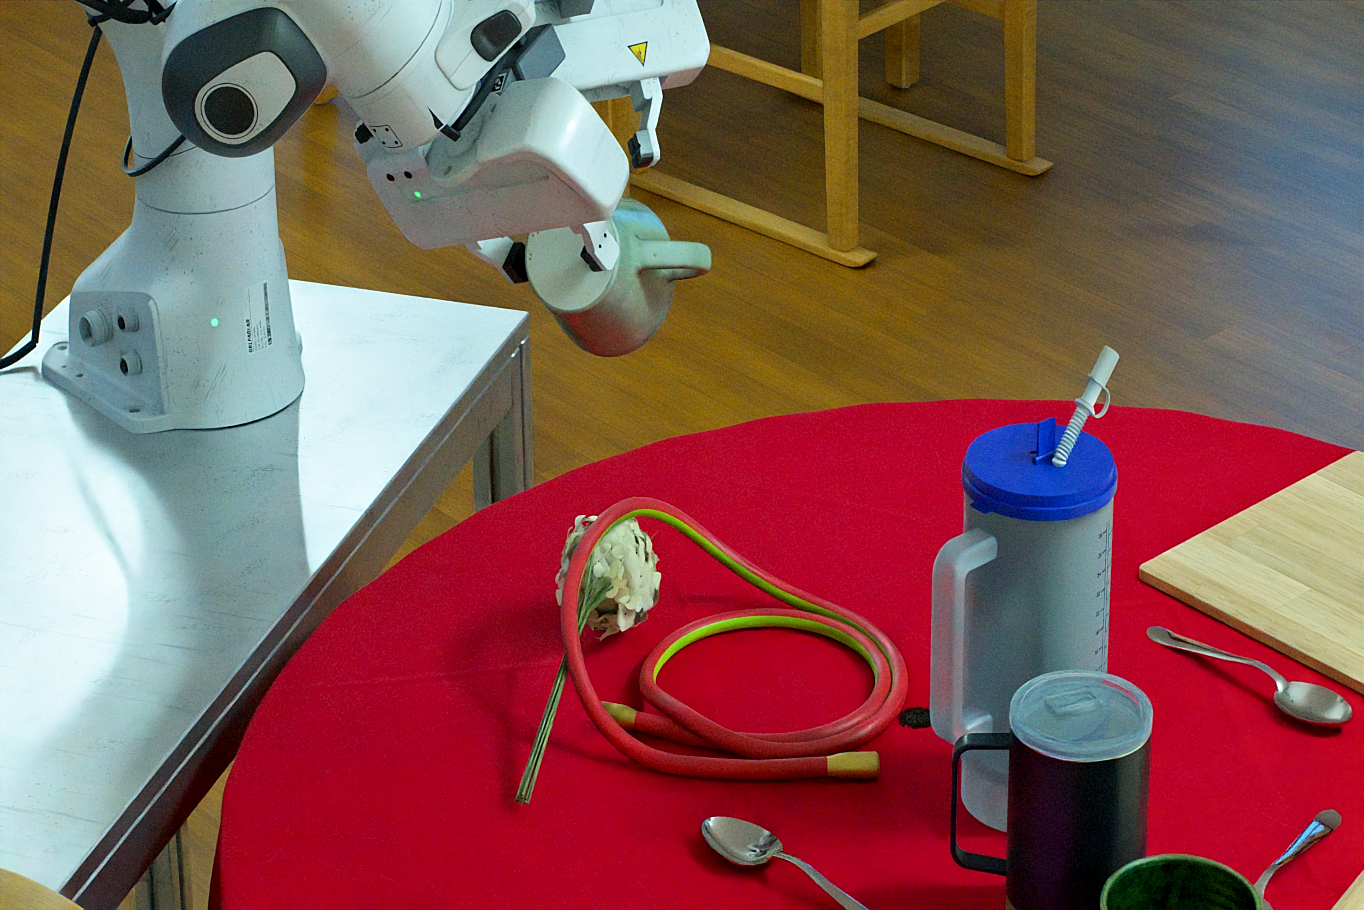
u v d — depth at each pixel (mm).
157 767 2420
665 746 2434
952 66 5842
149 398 2863
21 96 5823
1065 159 5505
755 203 5382
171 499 2748
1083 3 6081
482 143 2380
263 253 2845
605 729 2415
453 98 2360
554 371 4910
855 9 5083
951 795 2214
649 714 2441
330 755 2432
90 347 2881
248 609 2600
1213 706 2462
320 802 2382
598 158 2366
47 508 2739
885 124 5624
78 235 5338
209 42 2325
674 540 2681
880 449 2800
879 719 2436
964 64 5849
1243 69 5814
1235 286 5102
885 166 5493
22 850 2333
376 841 2341
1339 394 4804
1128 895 2148
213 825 3957
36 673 2527
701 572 2639
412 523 2821
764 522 2702
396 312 3026
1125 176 5445
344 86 2358
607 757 2424
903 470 2769
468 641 2560
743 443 2813
